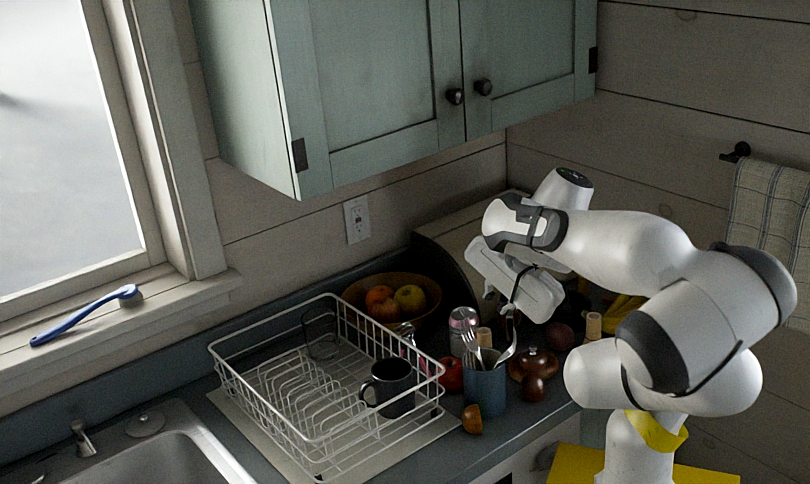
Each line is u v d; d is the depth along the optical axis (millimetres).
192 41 1532
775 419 1765
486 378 1517
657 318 908
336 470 1466
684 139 1697
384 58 1435
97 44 1529
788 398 1720
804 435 1719
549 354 1688
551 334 1726
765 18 1474
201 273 1691
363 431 1557
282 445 1540
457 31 1508
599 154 1903
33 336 1550
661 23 1643
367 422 1580
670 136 1723
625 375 1148
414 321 1757
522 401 1607
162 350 1701
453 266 1834
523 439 1533
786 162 1531
